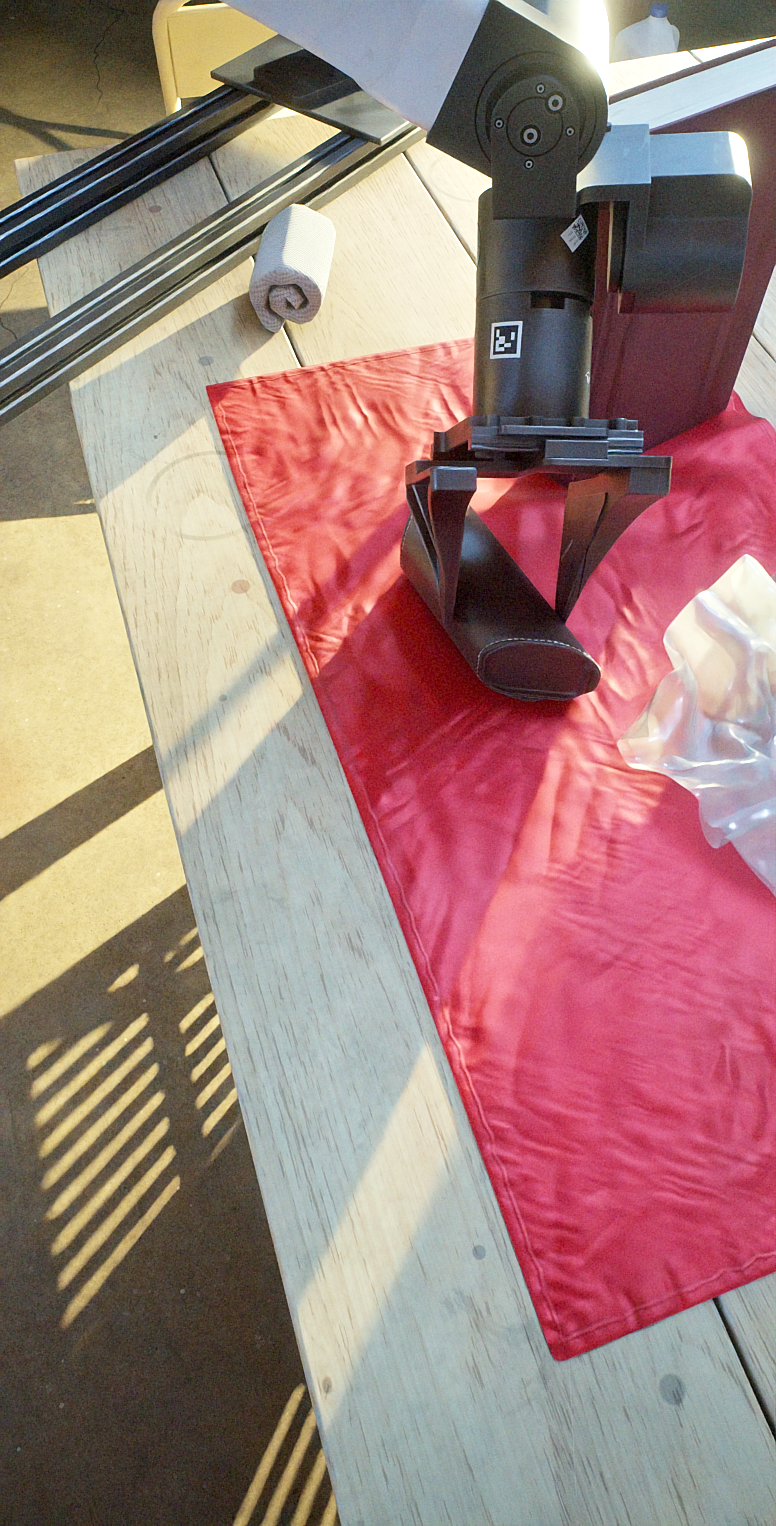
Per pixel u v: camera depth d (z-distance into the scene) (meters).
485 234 0.462
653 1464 0.380
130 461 0.677
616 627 0.600
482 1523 0.370
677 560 0.629
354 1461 0.380
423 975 0.483
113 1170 1.199
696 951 0.490
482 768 0.546
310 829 0.526
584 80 0.383
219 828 0.526
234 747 0.554
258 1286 1.134
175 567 0.625
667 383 0.638
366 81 0.398
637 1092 0.453
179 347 0.744
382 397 0.713
